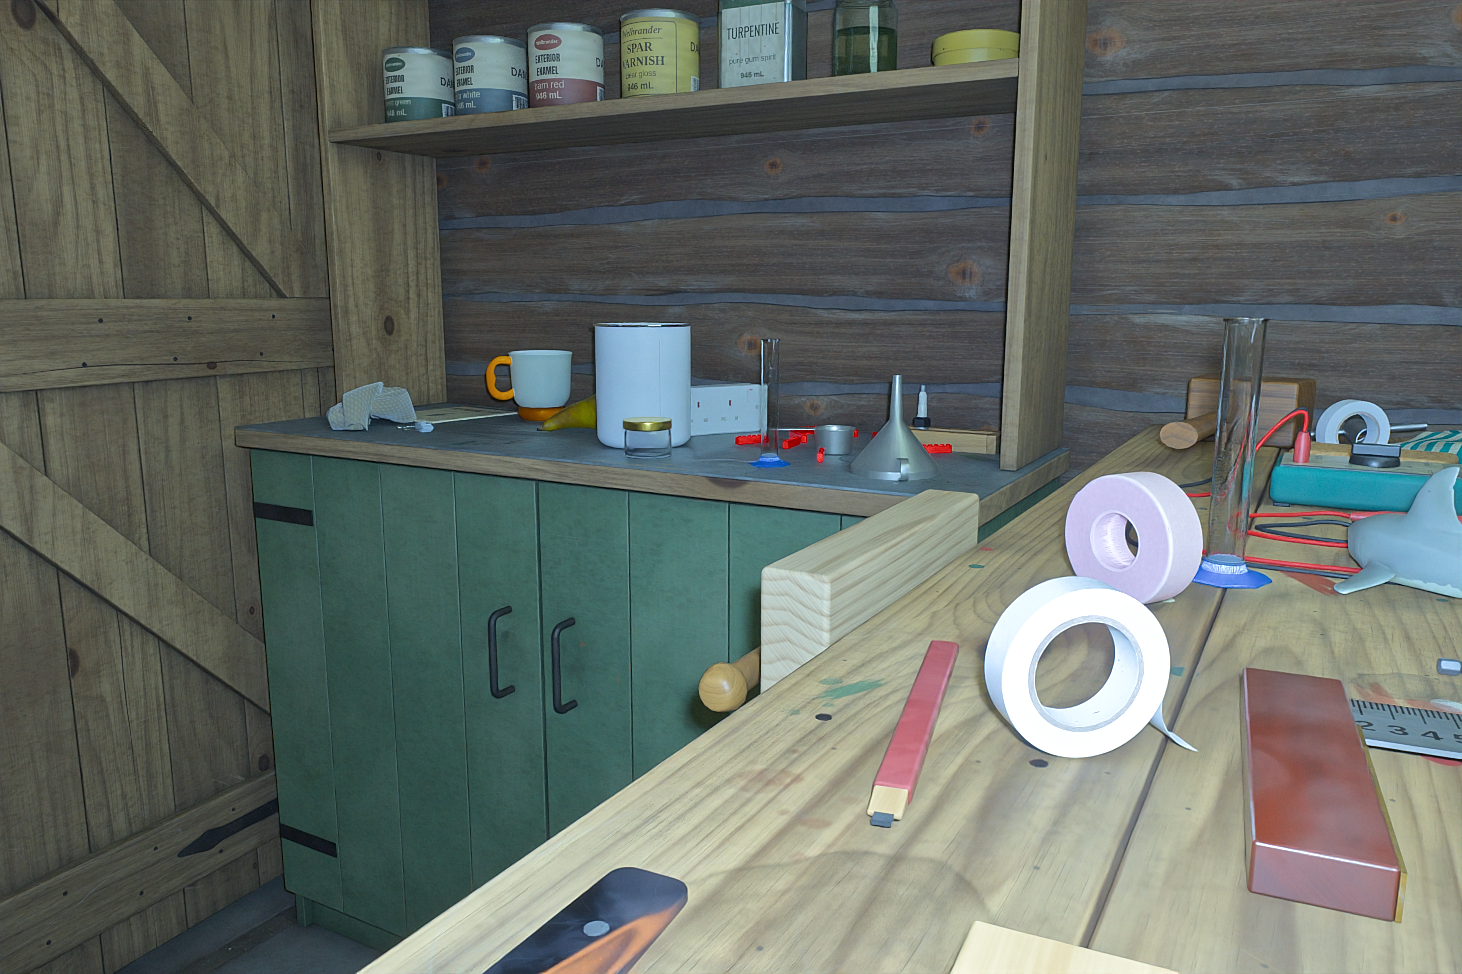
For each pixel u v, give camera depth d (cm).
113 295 153.4
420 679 149.9
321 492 154.0
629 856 30.8
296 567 159.4
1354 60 120.5
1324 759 33.7
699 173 162.9
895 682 44.6
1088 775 36.1
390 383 181.3
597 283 176.1
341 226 169.5
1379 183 121.1
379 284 177.3
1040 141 116.8
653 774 36.1
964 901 28.6
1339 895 28.0
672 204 167.0
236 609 176.8
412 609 148.5
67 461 149.4
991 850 31.2
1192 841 31.8
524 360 163.0
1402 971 25.7
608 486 126.8
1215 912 28.1
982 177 142.6
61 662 151.1
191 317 162.2
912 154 146.5
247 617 178.7
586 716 135.7
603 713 134.3
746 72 138.1
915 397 152.4
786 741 38.8
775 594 63.3
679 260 167.3
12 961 146.1
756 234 160.2
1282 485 81.0
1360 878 27.7
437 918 27.8
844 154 151.2
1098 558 56.0
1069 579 37.3
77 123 146.8
